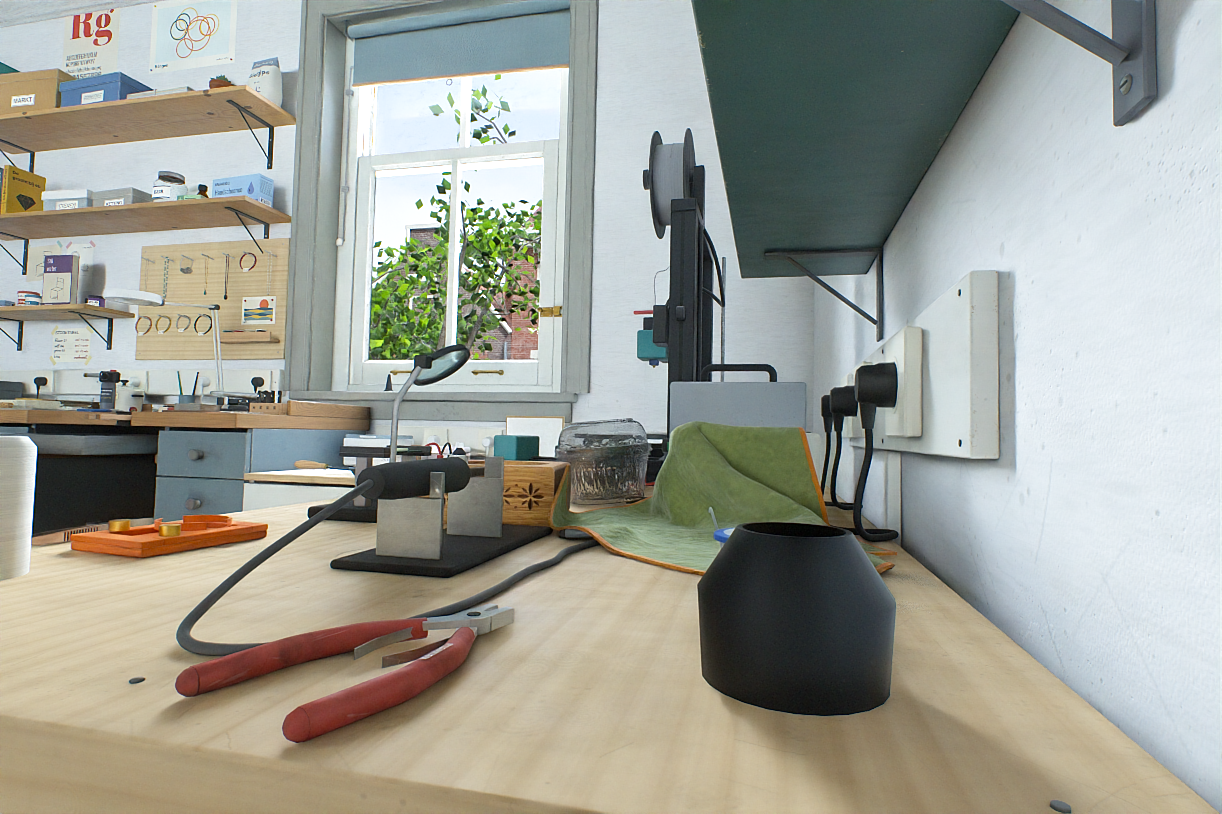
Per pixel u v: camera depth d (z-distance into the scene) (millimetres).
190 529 458
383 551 406
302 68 2479
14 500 352
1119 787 162
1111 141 255
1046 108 316
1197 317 202
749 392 822
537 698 208
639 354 1181
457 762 167
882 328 767
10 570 351
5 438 351
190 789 170
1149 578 227
